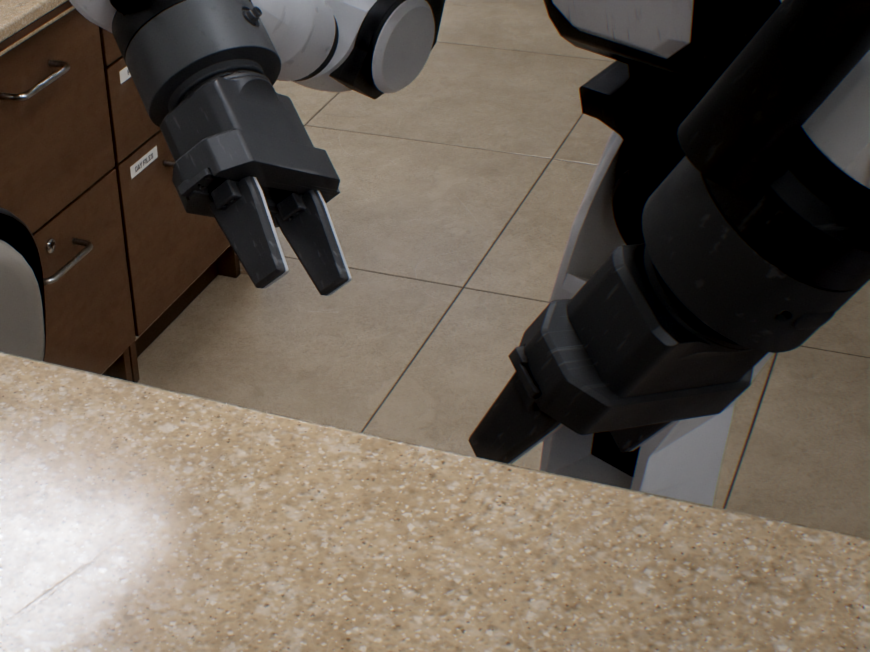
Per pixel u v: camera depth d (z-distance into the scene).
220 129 0.899
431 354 2.735
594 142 3.438
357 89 1.172
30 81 2.273
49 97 2.325
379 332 2.818
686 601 0.440
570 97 3.670
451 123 3.598
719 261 0.579
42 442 0.547
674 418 0.669
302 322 2.875
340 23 1.170
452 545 0.476
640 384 0.627
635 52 1.029
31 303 1.507
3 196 2.257
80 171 2.435
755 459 2.365
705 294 0.588
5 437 0.552
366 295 2.939
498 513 0.487
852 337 2.637
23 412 0.565
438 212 3.210
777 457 2.363
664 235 0.601
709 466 1.200
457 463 0.513
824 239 0.550
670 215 0.600
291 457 0.525
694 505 0.480
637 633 0.431
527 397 0.656
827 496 2.262
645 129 1.090
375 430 2.549
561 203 3.194
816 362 2.582
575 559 0.463
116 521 0.503
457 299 2.894
